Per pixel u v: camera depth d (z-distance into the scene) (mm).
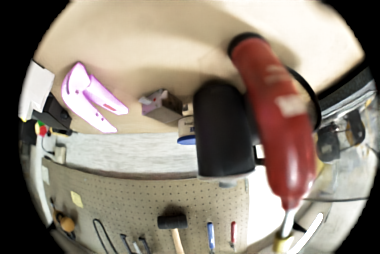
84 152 255
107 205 209
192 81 127
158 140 351
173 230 211
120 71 85
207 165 105
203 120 118
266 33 55
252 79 57
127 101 144
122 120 210
